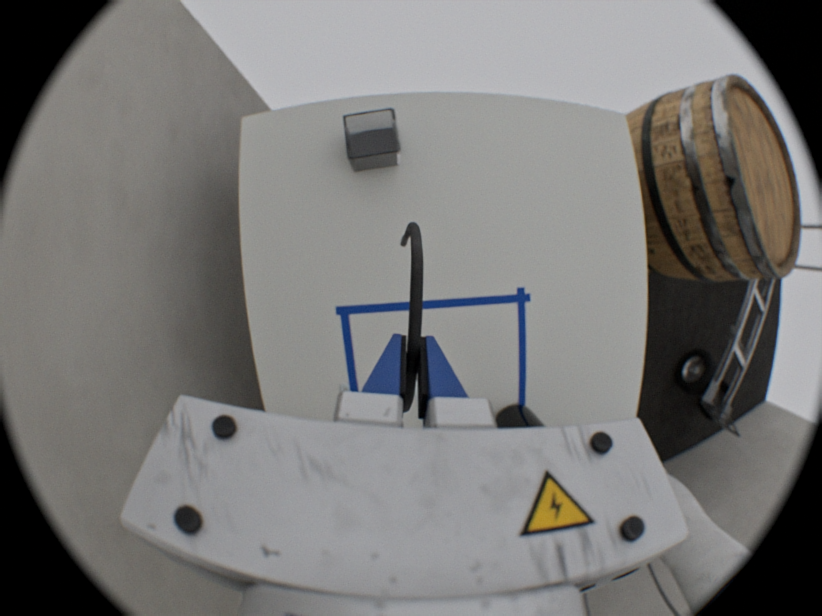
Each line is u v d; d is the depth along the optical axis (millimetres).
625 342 603
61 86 153
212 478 51
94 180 285
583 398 612
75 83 178
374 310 569
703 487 1098
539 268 575
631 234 577
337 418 79
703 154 509
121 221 364
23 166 135
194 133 558
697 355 1288
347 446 64
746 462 1061
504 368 593
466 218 559
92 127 251
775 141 438
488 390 597
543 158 552
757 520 600
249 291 554
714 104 429
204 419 63
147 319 437
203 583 365
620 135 552
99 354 307
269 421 66
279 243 547
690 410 1458
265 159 527
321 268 556
